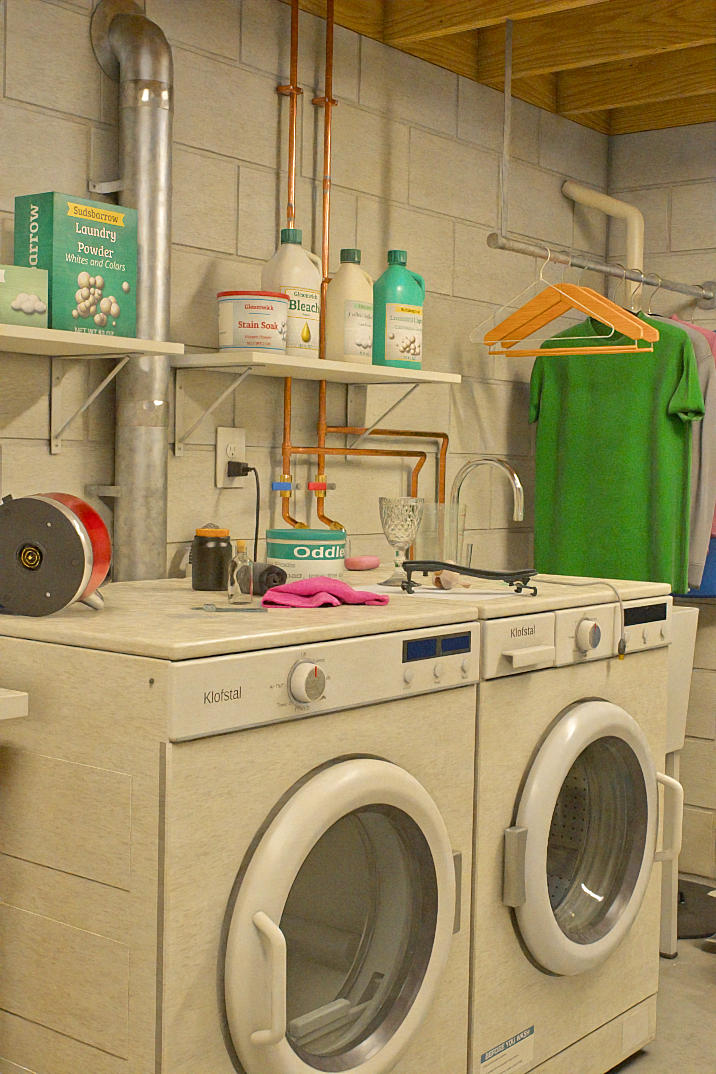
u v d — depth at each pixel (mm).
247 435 3046
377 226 3371
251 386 3049
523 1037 2446
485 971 2339
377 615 2110
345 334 2961
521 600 2396
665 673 2820
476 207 3697
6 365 2537
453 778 2238
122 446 2674
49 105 2587
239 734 1838
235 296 2700
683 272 4102
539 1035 2490
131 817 1789
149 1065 1779
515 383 3895
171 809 1747
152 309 2658
